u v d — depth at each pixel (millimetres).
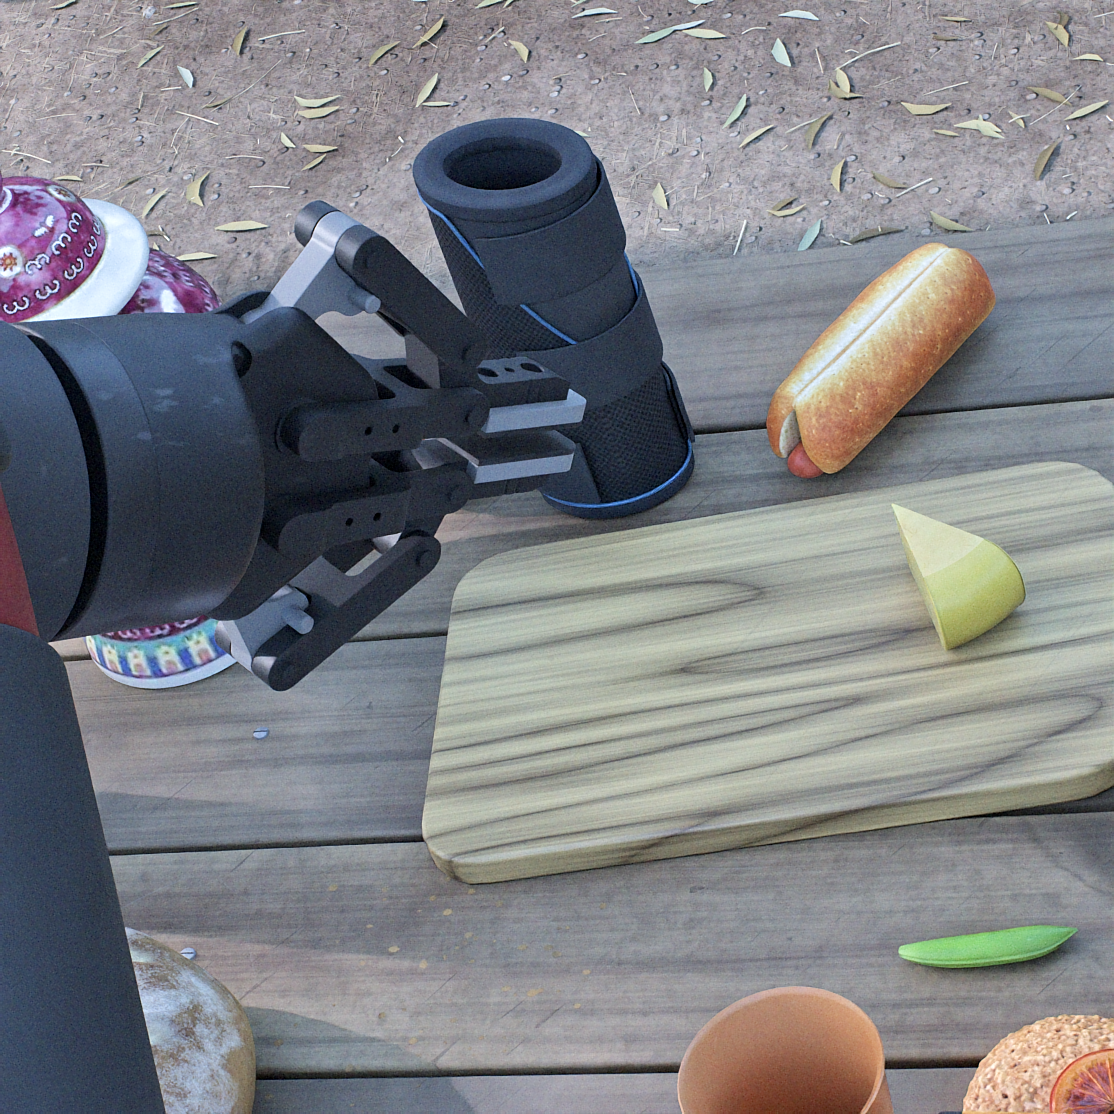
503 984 1318
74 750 480
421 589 1524
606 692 1406
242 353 718
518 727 1406
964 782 1304
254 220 3200
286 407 733
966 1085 1211
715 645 1409
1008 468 1440
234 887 1408
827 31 3155
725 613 1422
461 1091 1281
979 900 1278
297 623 769
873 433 1486
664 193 3030
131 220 1424
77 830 468
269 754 1467
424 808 1386
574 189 1395
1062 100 2952
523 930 1338
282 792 1445
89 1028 449
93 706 1529
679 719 1380
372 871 1390
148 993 1265
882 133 2998
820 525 1448
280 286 733
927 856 1303
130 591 690
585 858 1346
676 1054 1264
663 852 1340
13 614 484
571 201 1397
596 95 3191
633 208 3027
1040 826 1298
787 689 1375
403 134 3241
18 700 468
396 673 1484
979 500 1430
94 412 675
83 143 3414
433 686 1469
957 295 1504
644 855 1342
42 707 474
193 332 711
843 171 2971
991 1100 1185
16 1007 439
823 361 1484
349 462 755
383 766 1439
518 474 800
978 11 3104
